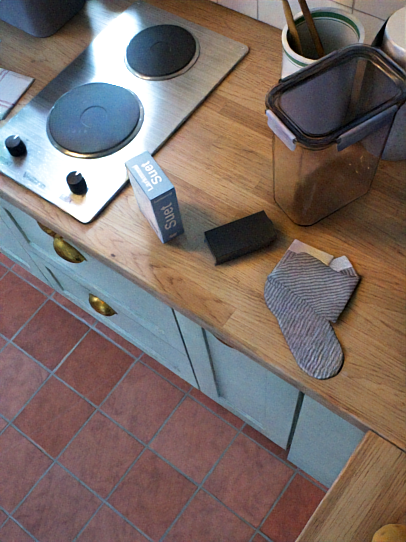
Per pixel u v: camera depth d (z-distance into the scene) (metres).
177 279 0.941
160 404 1.796
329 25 0.950
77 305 1.822
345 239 0.938
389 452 0.790
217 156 1.039
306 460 1.512
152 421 1.776
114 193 1.019
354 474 0.783
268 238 0.927
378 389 0.829
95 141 1.062
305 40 0.978
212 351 1.233
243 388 1.328
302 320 0.880
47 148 1.080
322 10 0.928
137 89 1.118
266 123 1.058
